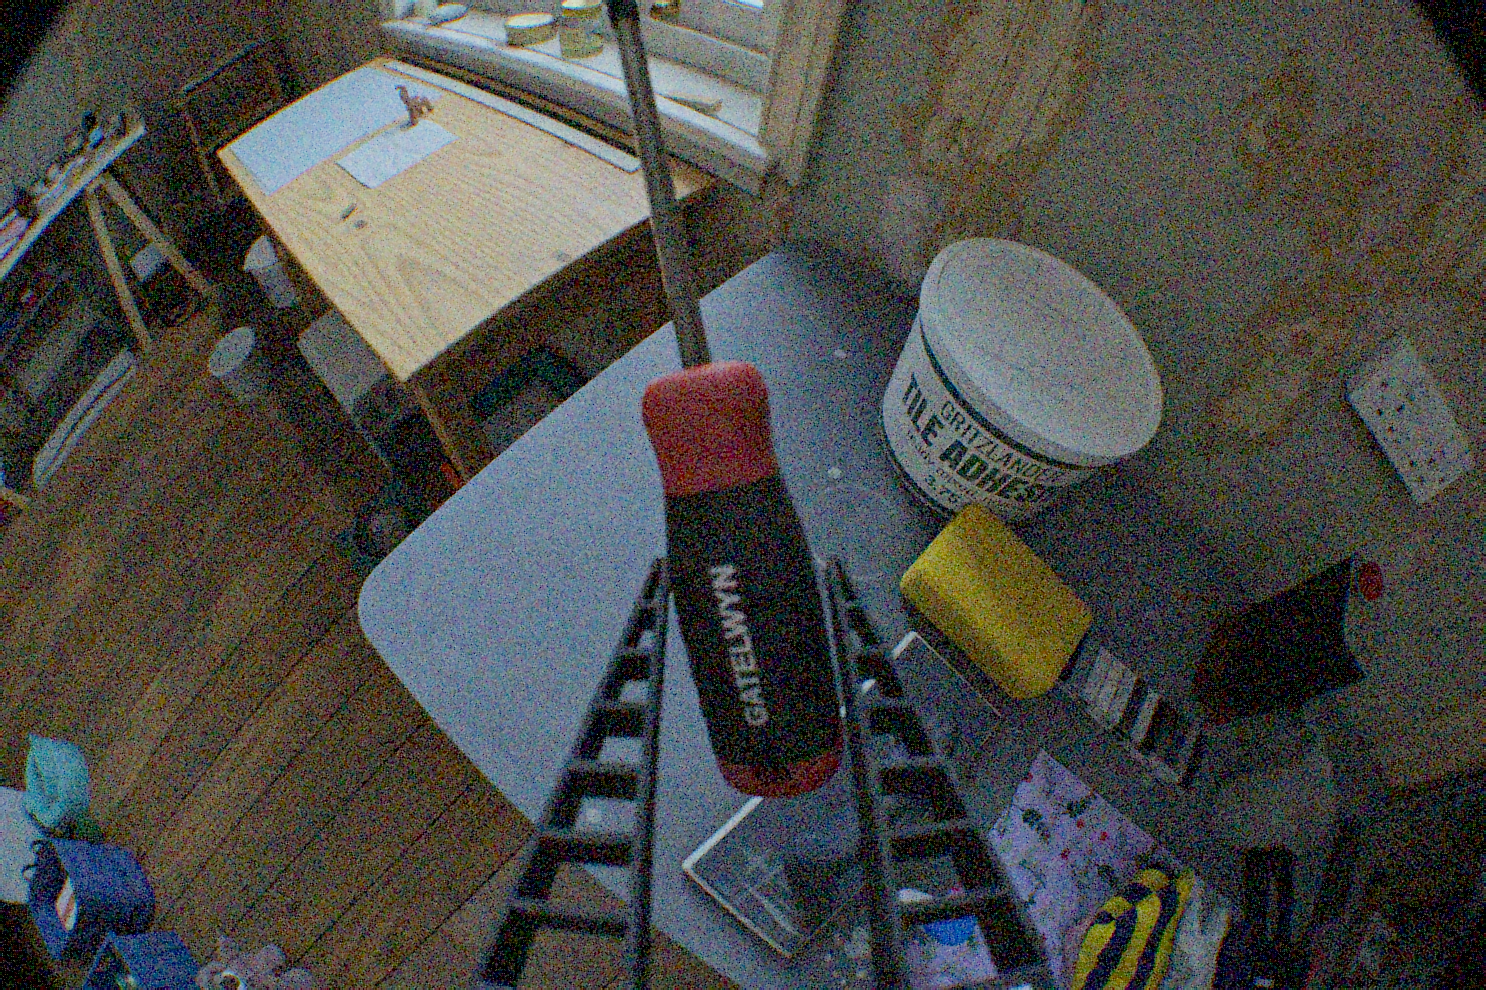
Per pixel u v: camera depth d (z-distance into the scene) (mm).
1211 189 323
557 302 656
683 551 123
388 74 765
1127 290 450
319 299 1078
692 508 121
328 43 1024
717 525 120
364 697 1033
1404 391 247
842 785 370
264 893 787
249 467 1201
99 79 630
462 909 880
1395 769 412
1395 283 225
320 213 576
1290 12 155
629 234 609
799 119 535
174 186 1337
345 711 1012
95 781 726
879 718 109
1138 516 523
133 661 913
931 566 413
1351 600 291
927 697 403
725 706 129
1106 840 376
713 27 634
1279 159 256
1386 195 189
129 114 791
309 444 1256
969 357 364
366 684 1046
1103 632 462
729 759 134
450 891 895
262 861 816
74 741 744
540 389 1359
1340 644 279
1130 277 439
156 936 554
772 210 681
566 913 72
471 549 425
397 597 400
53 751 621
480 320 520
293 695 999
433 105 708
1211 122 282
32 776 549
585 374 1355
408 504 1227
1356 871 348
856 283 601
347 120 683
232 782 875
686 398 115
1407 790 393
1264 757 420
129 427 1175
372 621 388
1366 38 112
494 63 741
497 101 708
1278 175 266
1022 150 426
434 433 1277
